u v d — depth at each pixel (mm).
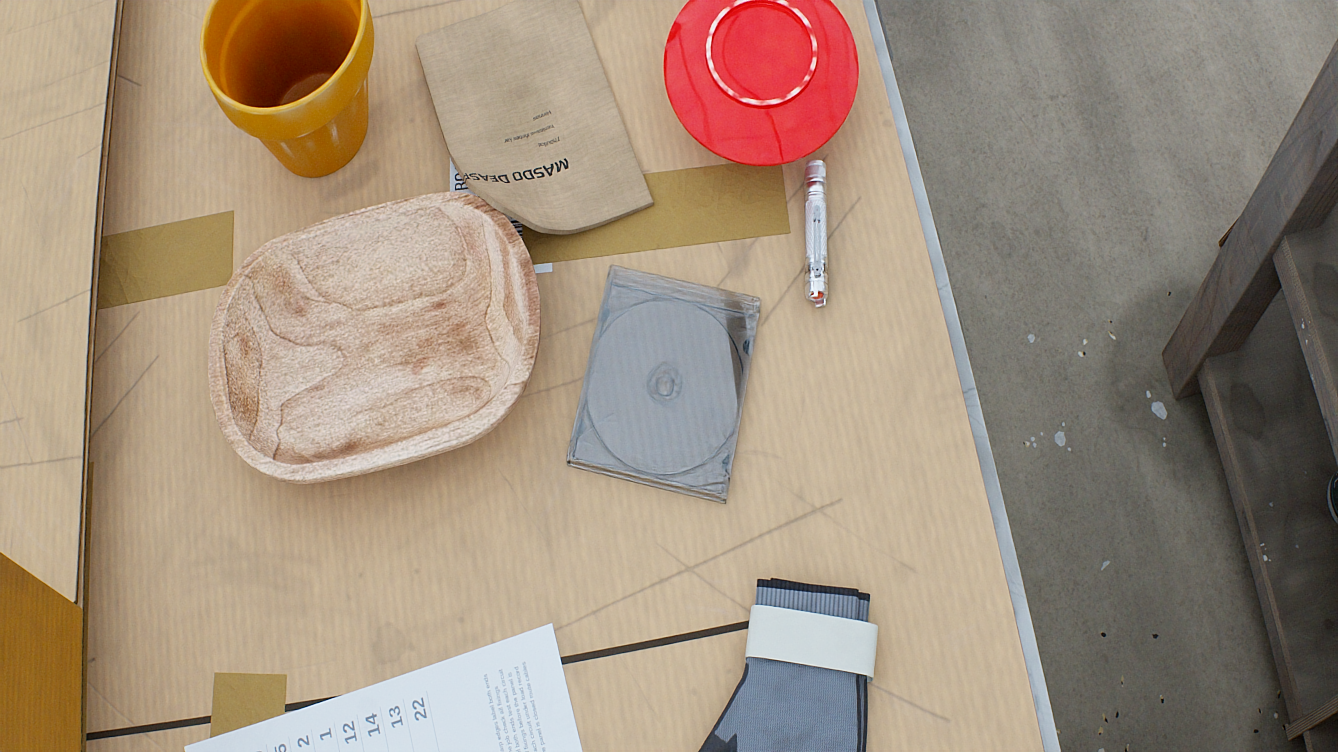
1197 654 1842
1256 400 1835
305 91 1125
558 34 1143
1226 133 2141
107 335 1063
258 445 982
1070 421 1973
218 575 989
